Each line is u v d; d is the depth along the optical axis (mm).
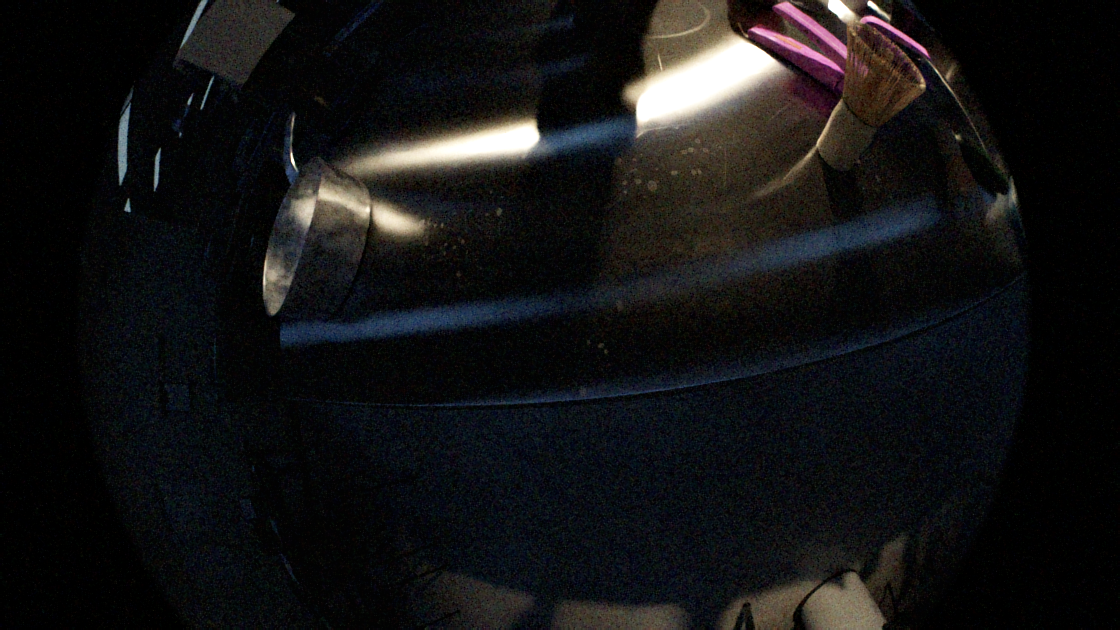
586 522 1037
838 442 699
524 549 1118
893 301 105
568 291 192
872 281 114
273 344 1954
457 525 1265
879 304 110
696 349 159
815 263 133
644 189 179
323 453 1833
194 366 1104
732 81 158
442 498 1312
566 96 211
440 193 249
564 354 189
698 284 162
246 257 955
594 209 191
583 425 1093
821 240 132
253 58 147
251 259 986
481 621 1154
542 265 201
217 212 3067
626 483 1003
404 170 279
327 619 731
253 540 1099
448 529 1285
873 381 660
